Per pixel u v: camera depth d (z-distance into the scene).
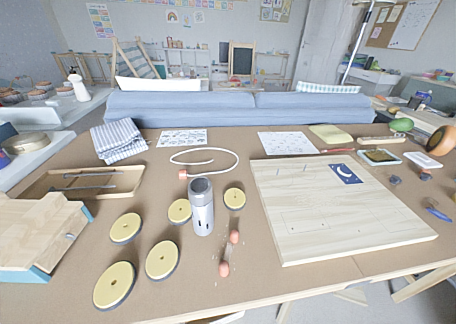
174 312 0.250
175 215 0.366
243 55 2.979
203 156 0.573
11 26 2.631
